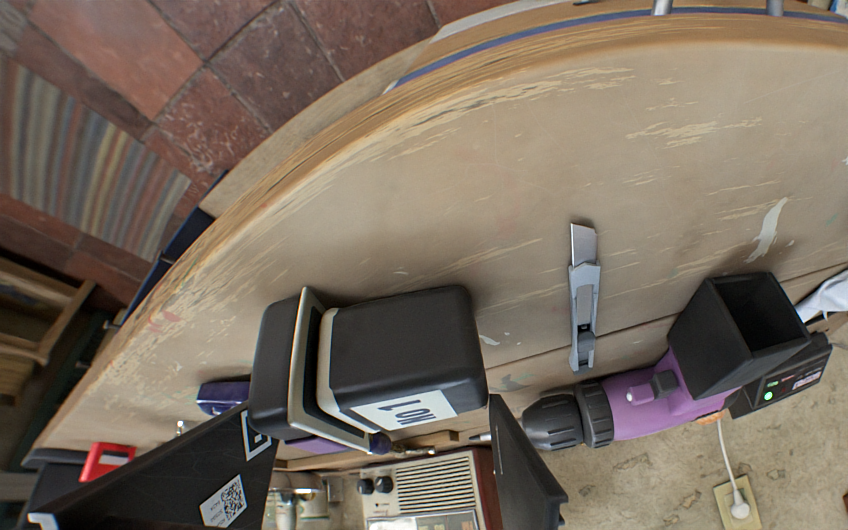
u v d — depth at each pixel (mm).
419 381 80
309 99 484
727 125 66
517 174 71
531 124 59
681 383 194
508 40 133
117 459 124
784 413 527
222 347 85
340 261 76
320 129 447
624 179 79
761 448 510
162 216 478
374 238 74
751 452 511
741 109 61
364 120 55
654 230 103
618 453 562
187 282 54
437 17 442
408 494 378
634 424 217
